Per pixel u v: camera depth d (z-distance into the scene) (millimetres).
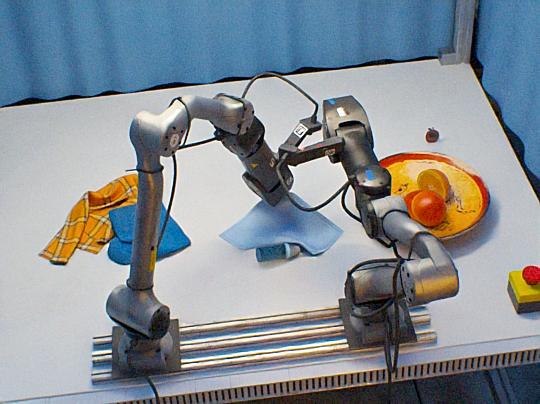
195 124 2413
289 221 2094
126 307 1726
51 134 2417
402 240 1487
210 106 1699
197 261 2035
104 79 2529
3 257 2079
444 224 2043
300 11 2473
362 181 1655
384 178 1656
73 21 2389
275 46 2525
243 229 2101
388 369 1751
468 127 2338
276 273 1994
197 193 2206
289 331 1844
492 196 2139
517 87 2234
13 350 1872
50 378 1813
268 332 1844
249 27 2468
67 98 4003
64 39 2435
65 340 1885
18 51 2456
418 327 1858
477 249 2013
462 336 1834
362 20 2497
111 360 1828
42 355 1858
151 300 1724
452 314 1879
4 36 2416
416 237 1454
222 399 1801
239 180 2233
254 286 1969
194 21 2429
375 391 2756
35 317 1937
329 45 2530
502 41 2302
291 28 2488
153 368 1780
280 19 2464
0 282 2020
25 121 2467
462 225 2023
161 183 1647
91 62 2477
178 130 1602
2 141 2406
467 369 1823
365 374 1802
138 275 1703
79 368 1828
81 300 1966
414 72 2535
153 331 1720
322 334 1848
